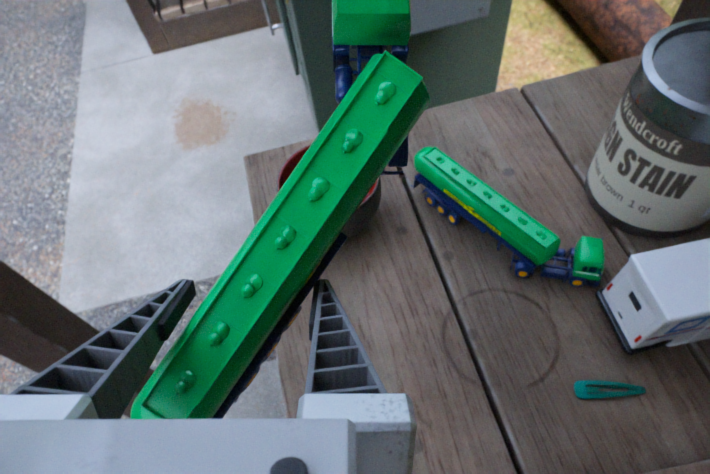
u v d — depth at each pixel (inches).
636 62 19.19
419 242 16.06
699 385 12.80
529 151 17.50
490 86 49.20
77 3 94.63
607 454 12.22
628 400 12.81
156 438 3.05
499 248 15.36
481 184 14.70
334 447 3.00
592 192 15.65
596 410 12.78
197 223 62.63
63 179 69.93
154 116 74.41
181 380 5.61
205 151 69.22
